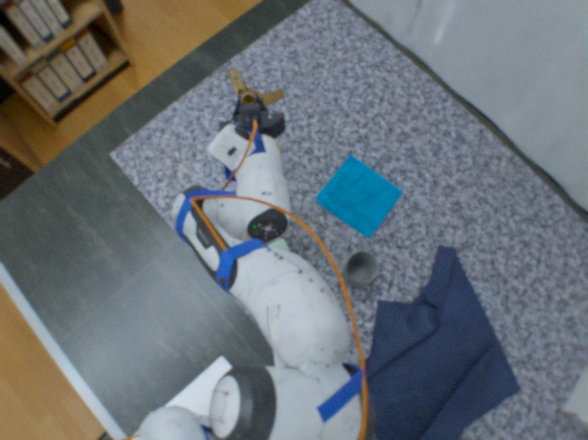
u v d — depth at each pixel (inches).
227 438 19.06
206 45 54.30
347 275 43.41
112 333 45.17
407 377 43.92
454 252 46.59
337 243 47.64
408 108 51.90
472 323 45.30
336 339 21.70
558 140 44.87
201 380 43.35
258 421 18.79
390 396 43.45
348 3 56.03
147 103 52.17
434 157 50.26
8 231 48.04
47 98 76.03
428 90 52.57
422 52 52.77
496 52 43.62
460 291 46.18
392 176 49.64
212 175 49.68
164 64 85.51
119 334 45.15
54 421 68.23
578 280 46.50
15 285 46.55
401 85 52.73
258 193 29.19
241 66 53.41
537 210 48.61
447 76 51.96
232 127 30.76
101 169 49.96
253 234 29.69
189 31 87.56
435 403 43.23
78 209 48.71
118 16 88.80
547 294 46.12
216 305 45.97
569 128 42.55
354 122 51.39
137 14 88.87
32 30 63.83
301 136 50.92
